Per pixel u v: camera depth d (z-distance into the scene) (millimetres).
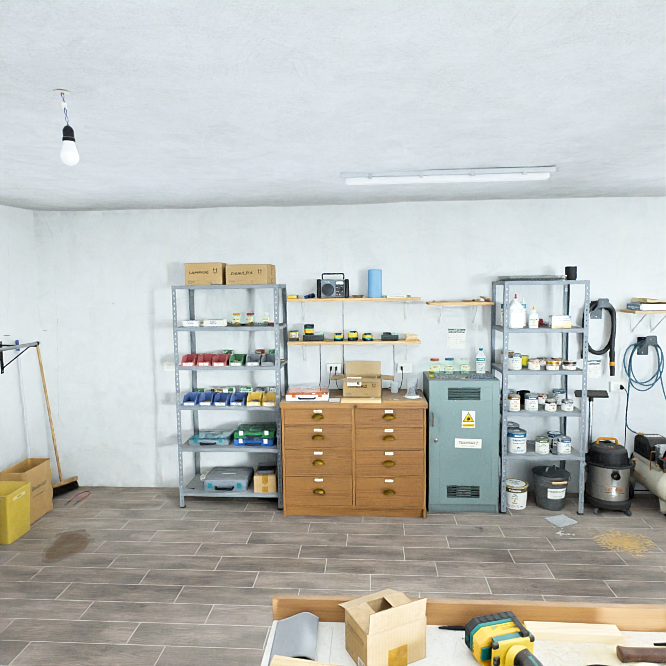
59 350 4656
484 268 4348
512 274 4335
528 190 3871
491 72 1702
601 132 2385
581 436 3985
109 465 4719
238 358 4302
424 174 3098
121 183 3360
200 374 4589
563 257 4297
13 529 3717
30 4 1265
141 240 4516
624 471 3967
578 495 4404
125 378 4634
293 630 1222
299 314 4483
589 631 1212
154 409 4643
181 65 1614
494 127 2277
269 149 2624
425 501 3987
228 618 2835
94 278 4576
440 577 3204
